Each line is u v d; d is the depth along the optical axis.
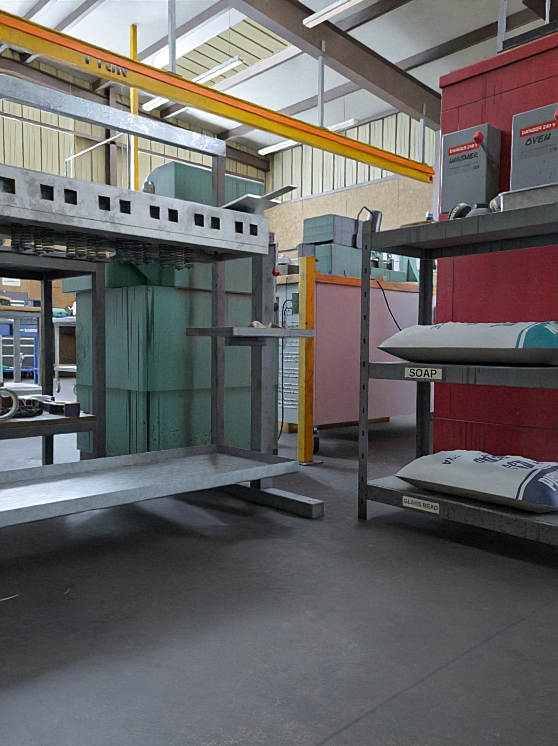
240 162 13.639
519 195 1.692
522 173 2.037
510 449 2.190
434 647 1.200
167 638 1.224
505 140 2.180
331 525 1.992
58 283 10.788
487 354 1.743
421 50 9.486
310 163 13.122
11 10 9.126
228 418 2.712
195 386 2.586
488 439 2.250
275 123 8.059
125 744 0.907
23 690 1.046
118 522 2.008
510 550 1.774
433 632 1.261
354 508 2.204
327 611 1.352
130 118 2.147
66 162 10.775
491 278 2.227
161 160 12.333
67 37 6.167
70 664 1.127
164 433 2.493
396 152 11.557
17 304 9.982
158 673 1.096
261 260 2.216
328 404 3.343
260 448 2.246
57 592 1.447
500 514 1.714
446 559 1.690
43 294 2.713
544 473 1.722
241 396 2.757
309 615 1.331
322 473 2.800
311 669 1.112
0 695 1.032
